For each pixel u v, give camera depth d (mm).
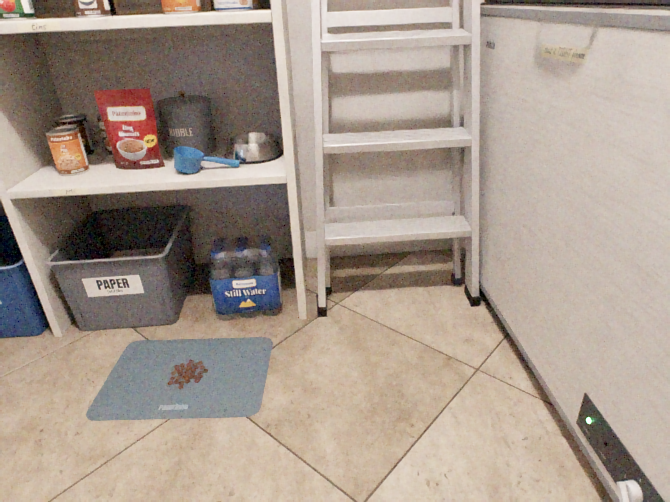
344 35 1195
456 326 1314
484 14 1227
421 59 1418
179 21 989
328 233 1319
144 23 986
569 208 881
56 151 1182
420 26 1376
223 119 1459
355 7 1341
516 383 1115
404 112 1487
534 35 972
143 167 1236
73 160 1200
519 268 1116
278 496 883
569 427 928
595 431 836
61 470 950
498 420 1021
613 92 733
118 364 1221
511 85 1097
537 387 1102
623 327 745
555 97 905
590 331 837
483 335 1275
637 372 718
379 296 1458
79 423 1055
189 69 1386
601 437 819
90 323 1339
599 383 820
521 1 1060
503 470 914
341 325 1336
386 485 895
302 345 1265
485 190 1305
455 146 1251
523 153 1057
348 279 1552
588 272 832
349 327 1327
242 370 1183
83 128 1331
